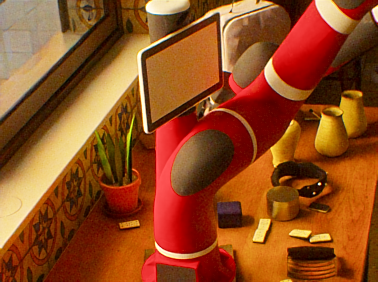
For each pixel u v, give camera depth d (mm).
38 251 2010
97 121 2241
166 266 1831
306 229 2056
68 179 2150
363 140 2429
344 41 1626
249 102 1743
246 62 1874
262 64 1853
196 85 1702
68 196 2159
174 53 1616
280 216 2086
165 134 1707
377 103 4391
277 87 1716
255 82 1771
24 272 1945
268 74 1727
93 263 1996
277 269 1924
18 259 1910
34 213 1890
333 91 4557
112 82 2461
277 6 2370
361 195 2173
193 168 1663
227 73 1963
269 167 2333
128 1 2760
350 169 2292
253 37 2322
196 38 1661
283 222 2090
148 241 2060
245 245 2016
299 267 1925
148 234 2087
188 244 1795
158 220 1791
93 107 2320
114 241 2070
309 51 1638
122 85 2437
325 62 1655
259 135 1717
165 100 1631
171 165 1707
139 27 2795
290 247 1995
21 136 2148
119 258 2006
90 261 2004
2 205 1900
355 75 4015
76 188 2206
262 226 2066
